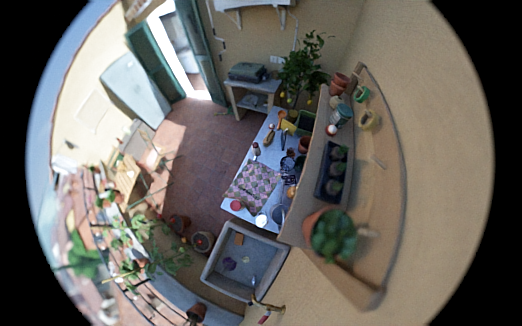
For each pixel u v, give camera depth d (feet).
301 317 0.453
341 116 1.111
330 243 0.497
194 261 2.922
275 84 3.713
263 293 1.412
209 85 5.608
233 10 1.663
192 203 4.716
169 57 4.377
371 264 0.329
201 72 4.814
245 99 5.268
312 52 1.911
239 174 2.329
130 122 4.851
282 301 0.890
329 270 0.562
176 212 4.524
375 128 0.774
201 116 6.662
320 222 0.648
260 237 1.904
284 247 1.812
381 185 0.564
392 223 0.350
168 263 1.525
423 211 0.200
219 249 1.835
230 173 5.223
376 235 0.401
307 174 1.103
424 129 0.267
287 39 2.551
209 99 7.288
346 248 0.471
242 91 5.136
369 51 0.875
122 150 4.146
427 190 0.211
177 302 1.228
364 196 0.794
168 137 6.198
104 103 2.475
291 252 1.723
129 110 4.429
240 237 2.247
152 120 5.765
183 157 5.607
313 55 2.114
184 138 6.077
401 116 0.489
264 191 2.196
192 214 4.520
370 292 0.179
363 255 0.430
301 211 0.975
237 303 1.759
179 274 1.935
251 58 3.732
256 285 1.830
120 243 1.444
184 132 6.249
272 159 2.440
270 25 2.217
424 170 0.257
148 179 5.152
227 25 2.434
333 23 1.438
